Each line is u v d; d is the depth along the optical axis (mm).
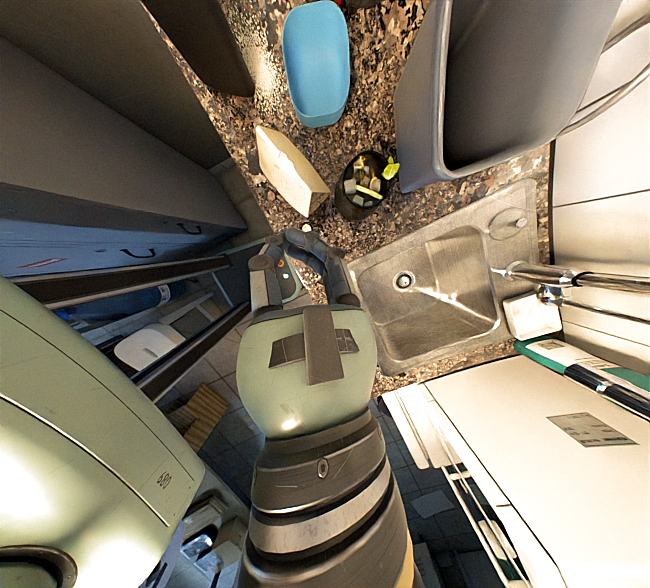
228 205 1026
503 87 215
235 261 963
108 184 471
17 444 200
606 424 352
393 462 1971
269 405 64
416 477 2043
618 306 339
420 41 209
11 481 199
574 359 367
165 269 604
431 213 337
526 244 361
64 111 485
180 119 702
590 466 323
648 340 336
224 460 1867
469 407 423
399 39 266
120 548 245
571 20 179
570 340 425
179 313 1008
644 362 355
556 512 300
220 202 951
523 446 353
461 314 499
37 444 206
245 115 283
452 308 531
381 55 269
